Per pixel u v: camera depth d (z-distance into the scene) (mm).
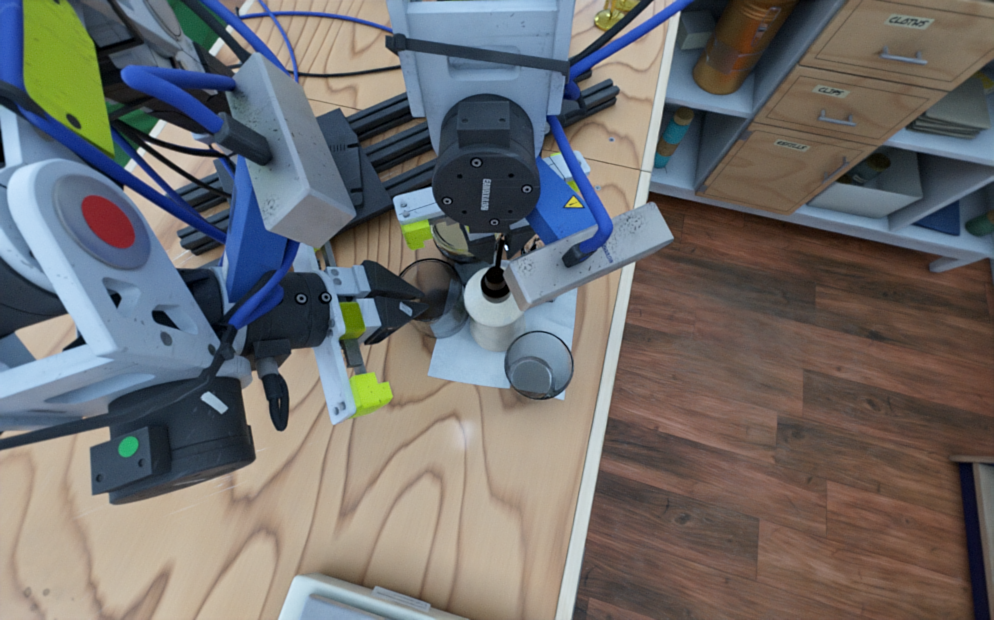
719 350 1495
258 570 426
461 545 430
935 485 1325
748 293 1571
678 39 1253
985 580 1198
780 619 1207
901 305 1543
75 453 470
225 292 214
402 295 319
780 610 1214
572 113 291
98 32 215
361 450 466
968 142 1107
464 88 196
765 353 1488
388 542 433
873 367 1463
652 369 1474
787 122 1127
